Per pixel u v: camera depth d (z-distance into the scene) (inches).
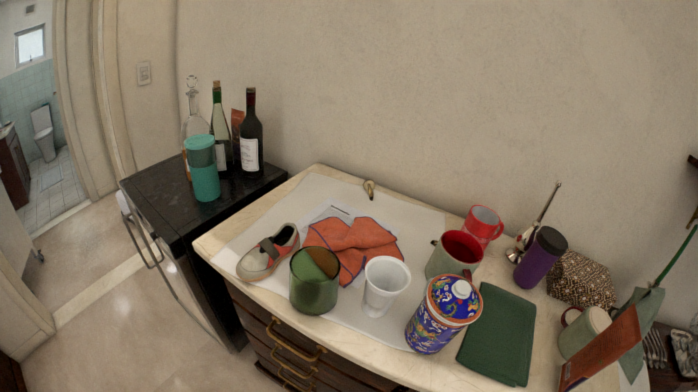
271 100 33.01
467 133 22.80
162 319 38.91
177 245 20.63
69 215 52.01
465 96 21.43
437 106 23.20
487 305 15.79
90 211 57.35
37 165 67.83
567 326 12.66
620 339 6.12
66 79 39.12
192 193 26.82
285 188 26.49
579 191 18.51
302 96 30.32
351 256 18.74
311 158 33.78
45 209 48.88
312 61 27.57
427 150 25.63
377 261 14.72
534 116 18.71
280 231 18.94
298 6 25.09
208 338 38.96
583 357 8.41
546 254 15.22
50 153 72.75
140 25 30.45
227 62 34.21
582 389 8.31
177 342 35.91
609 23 10.73
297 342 17.88
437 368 11.89
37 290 26.35
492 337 13.42
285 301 15.14
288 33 27.32
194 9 33.10
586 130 16.22
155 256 33.53
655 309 8.94
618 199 16.00
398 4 20.37
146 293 42.61
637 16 8.29
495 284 17.99
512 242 23.02
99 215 57.39
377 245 20.51
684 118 8.16
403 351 12.93
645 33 8.46
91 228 51.85
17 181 39.82
